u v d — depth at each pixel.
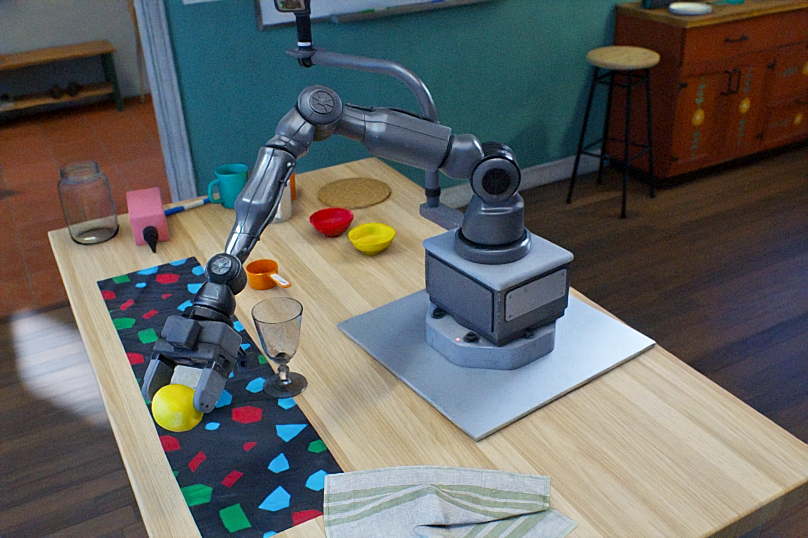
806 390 2.650
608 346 1.409
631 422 1.244
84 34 5.755
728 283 3.283
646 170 4.152
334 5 3.307
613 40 4.117
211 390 1.020
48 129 5.452
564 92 4.101
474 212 1.317
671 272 3.382
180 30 3.064
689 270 3.391
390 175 2.177
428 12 3.543
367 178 2.139
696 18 3.670
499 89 3.898
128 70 6.005
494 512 1.079
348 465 1.184
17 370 2.936
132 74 6.031
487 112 3.919
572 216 3.903
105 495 2.351
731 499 1.093
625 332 1.446
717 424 1.231
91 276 1.736
